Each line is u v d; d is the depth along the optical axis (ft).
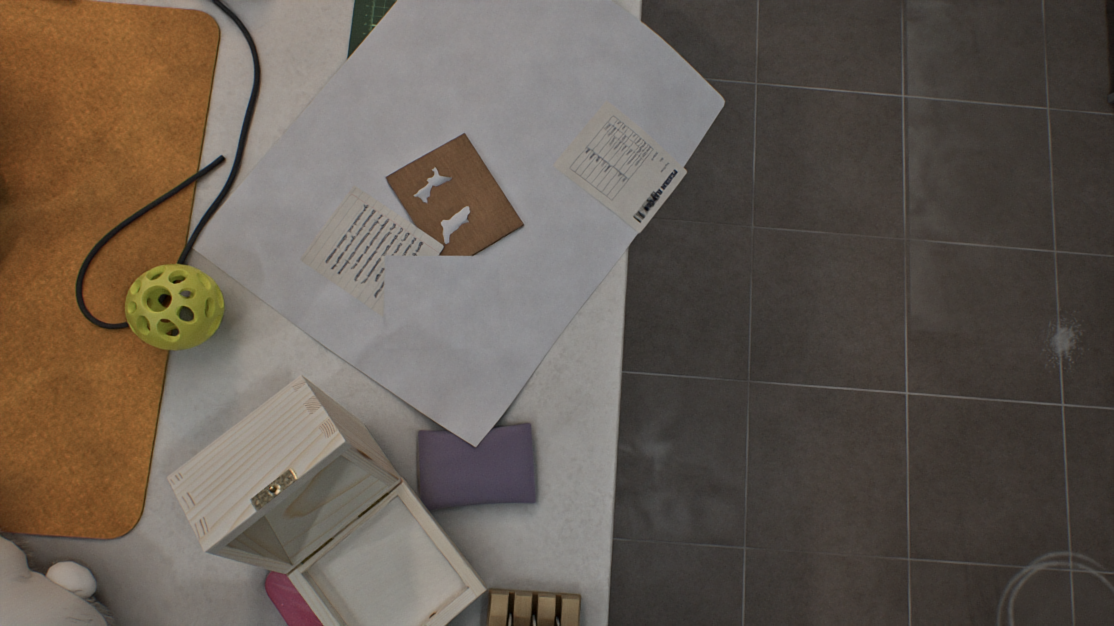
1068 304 5.098
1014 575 4.768
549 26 2.423
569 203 2.325
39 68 2.332
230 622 2.083
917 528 4.794
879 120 5.276
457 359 2.234
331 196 2.297
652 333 4.944
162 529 2.118
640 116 2.400
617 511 4.735
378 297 2.251
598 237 2.314
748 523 4.756
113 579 2.090
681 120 2.449
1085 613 4.746
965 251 5.133
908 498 4.827
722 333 4.963
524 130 2.359
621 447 4.806
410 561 2.086
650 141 2.392
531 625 2.090
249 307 2.238
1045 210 5.210
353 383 2.211
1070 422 4.956
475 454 2.122
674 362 4.916
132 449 2.145
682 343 4.940
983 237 5.157
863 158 5.221
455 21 2.415
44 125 2.301
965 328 5.039
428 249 2.267
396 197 2.303
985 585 4.750
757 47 5.337
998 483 4.866
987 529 4.811
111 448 2.143
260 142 2.328
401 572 2.080
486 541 2.149
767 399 4.899
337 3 2.420
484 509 2.164
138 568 2.098
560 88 2.389
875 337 5.002
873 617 4.687
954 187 5.212
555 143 2.357
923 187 5.203
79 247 2.240
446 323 2.250
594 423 2.220
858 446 4.870
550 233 2.305
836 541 4.759
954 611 4.714
